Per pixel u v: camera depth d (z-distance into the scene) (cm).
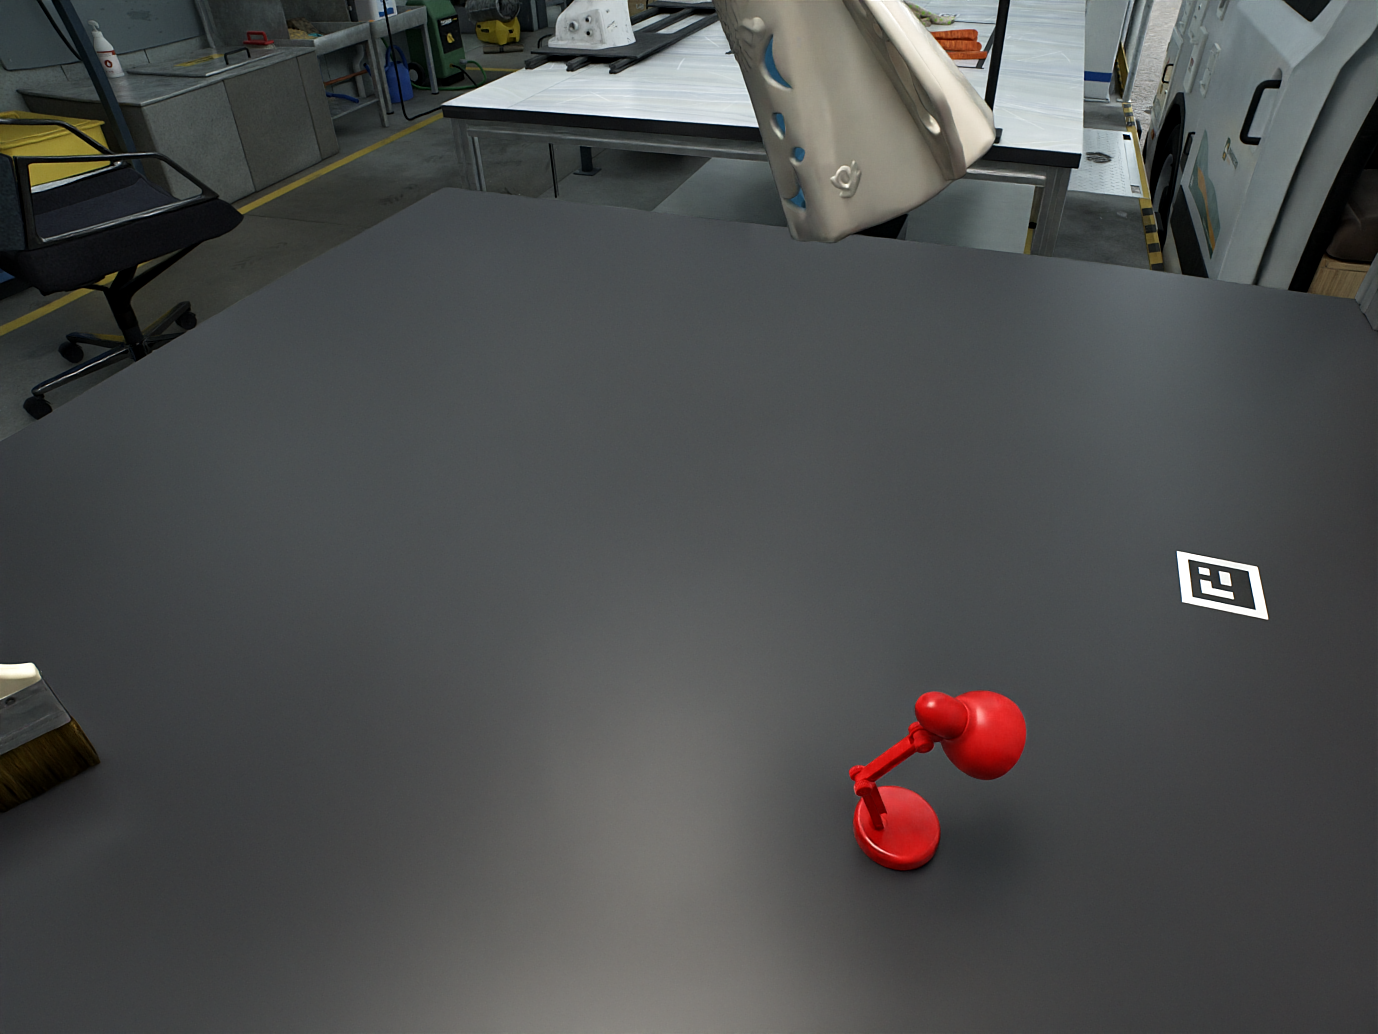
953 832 43.7
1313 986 37.4
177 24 402.0
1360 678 50.5
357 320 92.0
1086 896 40.8
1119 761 46.7
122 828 44.9
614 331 88.7
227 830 44.7
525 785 46.5
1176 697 50.0
